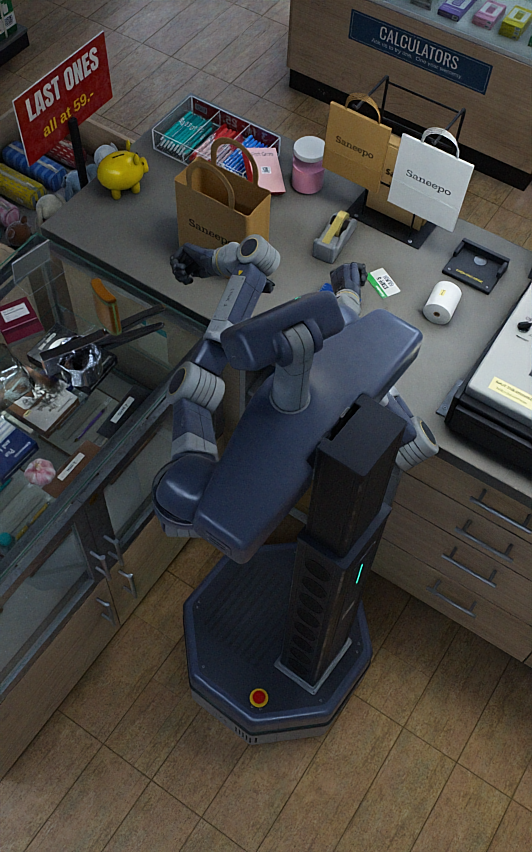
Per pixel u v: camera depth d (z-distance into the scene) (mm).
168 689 2544
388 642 2632
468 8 3383
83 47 2223
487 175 3717
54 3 4299
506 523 2040
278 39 4185
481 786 2422
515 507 1973
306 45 3769
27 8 4271
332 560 1646
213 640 2368
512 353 1890
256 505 1383
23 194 2672
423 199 2103
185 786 2405
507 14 3385
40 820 2352
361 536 1674
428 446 1822
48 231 2267
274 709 2275
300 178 2314
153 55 4099
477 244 2227
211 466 1456
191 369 1707
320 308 1361
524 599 2242
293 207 2330
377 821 2369
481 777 2435
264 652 2352
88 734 2472
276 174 2325
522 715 2527
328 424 1466
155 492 1483
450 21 3353
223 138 1982
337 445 1413
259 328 1330
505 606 2325
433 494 2133
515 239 3524
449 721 2514
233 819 2363
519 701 2548
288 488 1402
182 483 1426
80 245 2241
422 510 2218
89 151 2842
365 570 1866
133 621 2649
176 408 1697
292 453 1435
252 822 2361
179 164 2407
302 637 2063
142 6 4300
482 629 2498
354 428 1431
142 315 1981
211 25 4231
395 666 2594
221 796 2393
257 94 3966
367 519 1635
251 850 2324
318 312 1360
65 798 2382
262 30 4219
